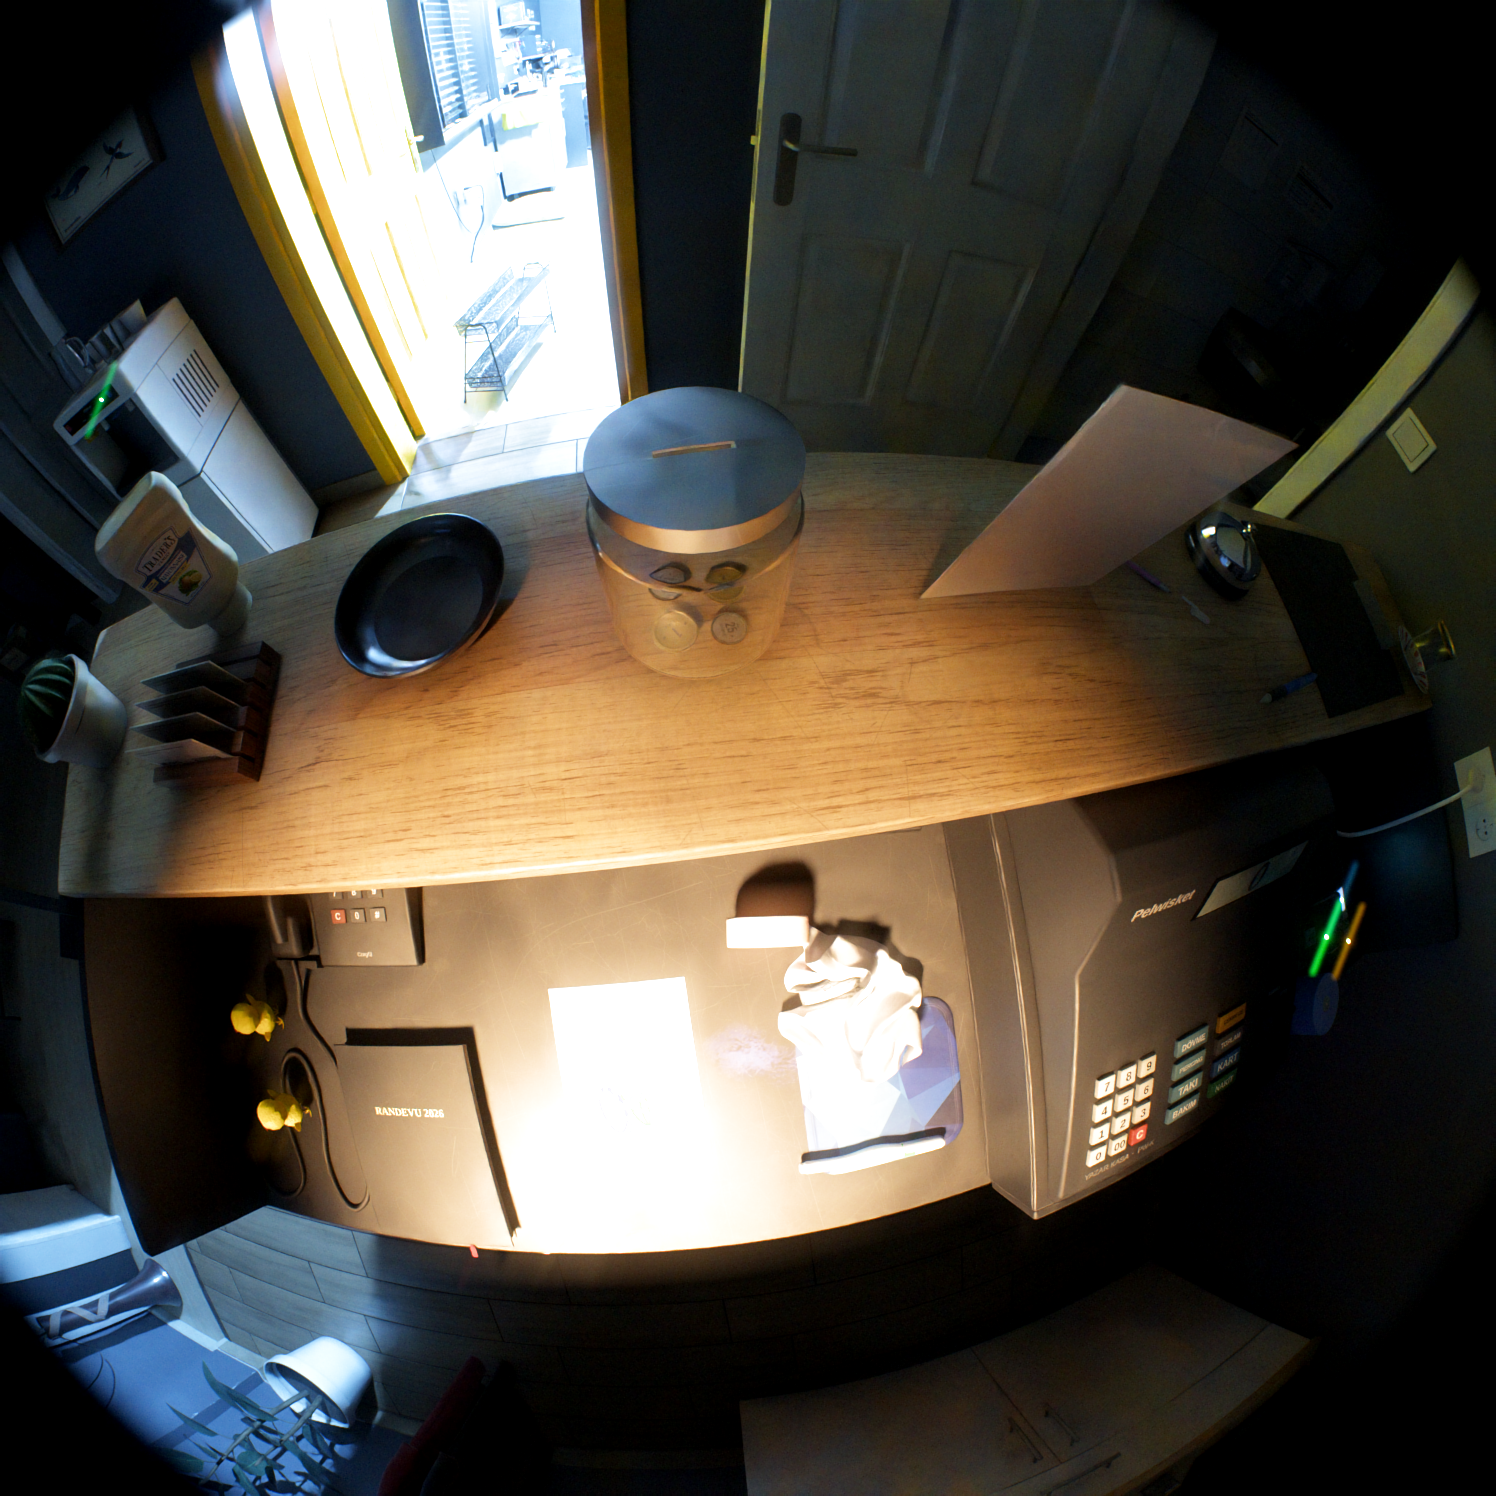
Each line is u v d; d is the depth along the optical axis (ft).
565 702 1.032
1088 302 3.332
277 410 3.740
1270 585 1.253
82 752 0.817
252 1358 2.086
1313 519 1.858
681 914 1.694
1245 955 1.160
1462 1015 0.829
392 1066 1.431
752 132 2.360
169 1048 1.116
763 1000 1.628
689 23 1.342
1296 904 1.189
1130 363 4.404
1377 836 1.630
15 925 3.322
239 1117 1.337
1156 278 3.164
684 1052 1.572
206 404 2.788
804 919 1.529
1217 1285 1.996
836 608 1.108
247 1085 1.404
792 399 4.589
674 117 2.179
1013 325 3.677
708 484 0.676
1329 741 1.984
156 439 2.625
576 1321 3.039
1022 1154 1.233
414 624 1.054
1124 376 4.618
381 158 2.672
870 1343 3.020
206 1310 2.268
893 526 1.178
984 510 1.212
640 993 1.619
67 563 3.695
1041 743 1.044
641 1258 3.285
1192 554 1.220
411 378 4.824
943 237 2.859
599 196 2.793
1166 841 1.011
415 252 4.104
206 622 0.966
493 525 1.148
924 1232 3.382
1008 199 2.414
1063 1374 1.942
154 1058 1.028
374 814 0.957
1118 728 1.063
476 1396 2.330
